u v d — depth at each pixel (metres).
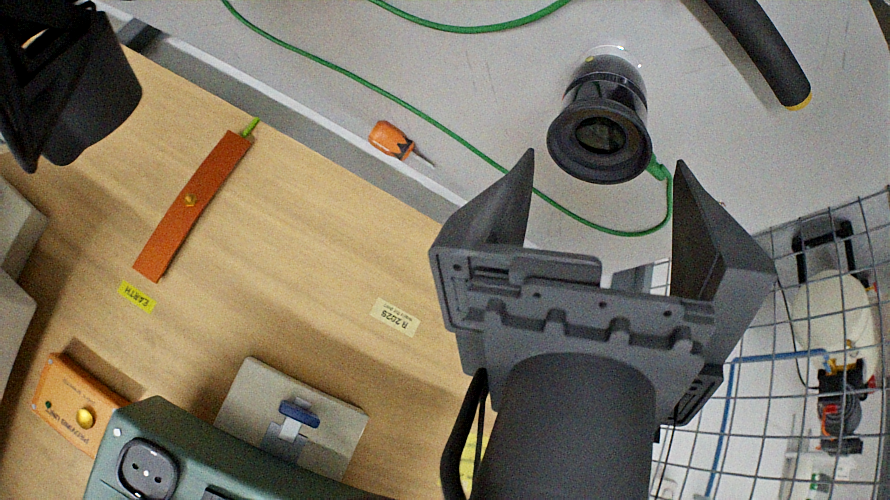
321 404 0.331
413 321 0.432
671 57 0.219
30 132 0.085
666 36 0.207
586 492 0.074
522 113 0.338
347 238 0.428
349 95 0.413
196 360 0.329
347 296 0.411
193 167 0.376
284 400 0.304
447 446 0.111
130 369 0.297
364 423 0.341
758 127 0.222
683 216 0.135
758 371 0.886
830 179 0.209
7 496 0.173
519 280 0.113
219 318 0.350
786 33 0.150
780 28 0.150
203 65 0.481
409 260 0.451
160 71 0.382
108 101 0.127
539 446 0.088
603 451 0.082
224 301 0.357
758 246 0.095
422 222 0.471
